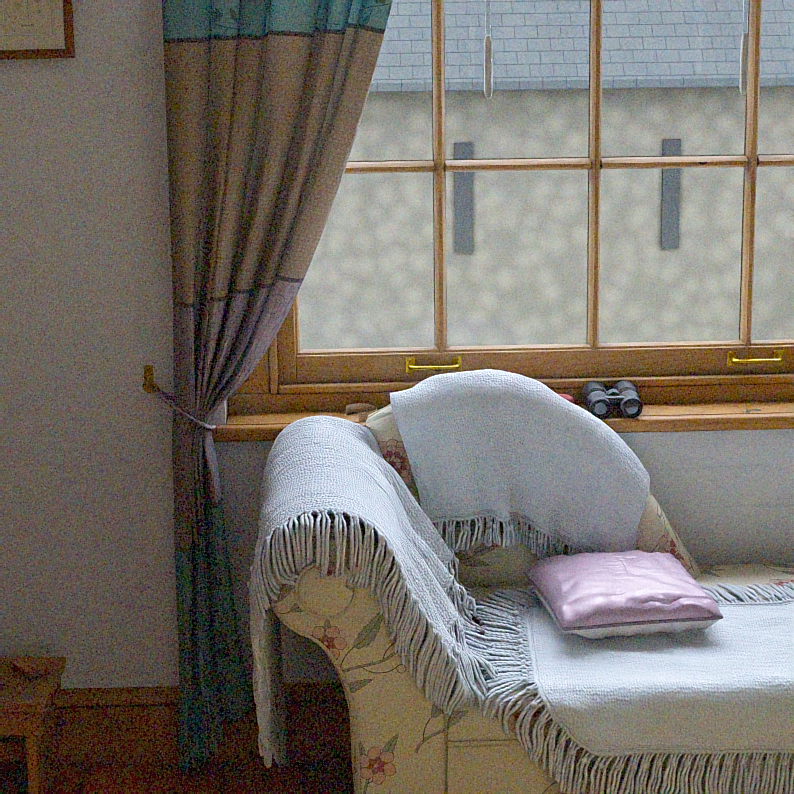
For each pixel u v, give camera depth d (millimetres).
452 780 3157
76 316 3673
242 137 3487
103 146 3591
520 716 3127
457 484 3588
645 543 3651
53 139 3585
